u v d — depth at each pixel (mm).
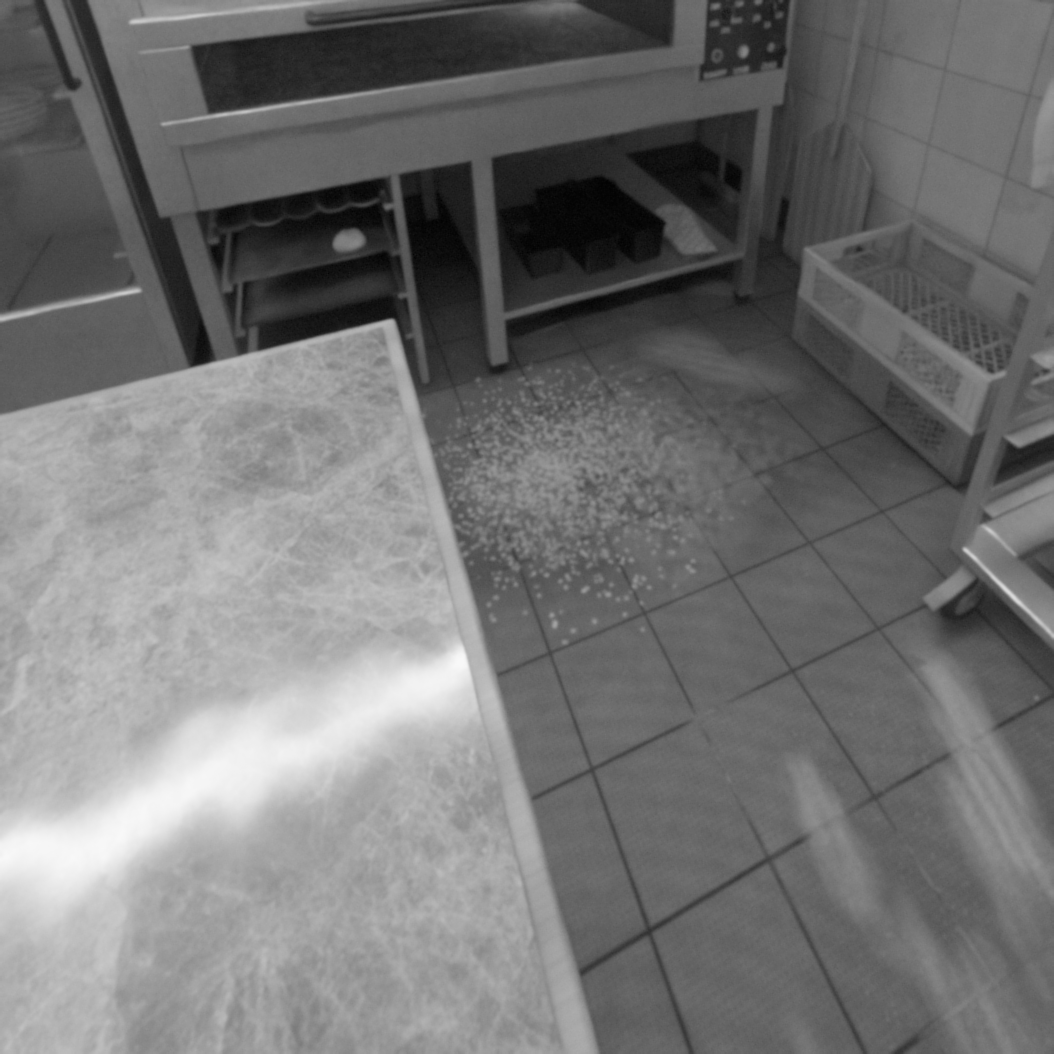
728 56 1785
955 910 954
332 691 319
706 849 1014
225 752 299
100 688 324
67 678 329
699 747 1128
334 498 416
